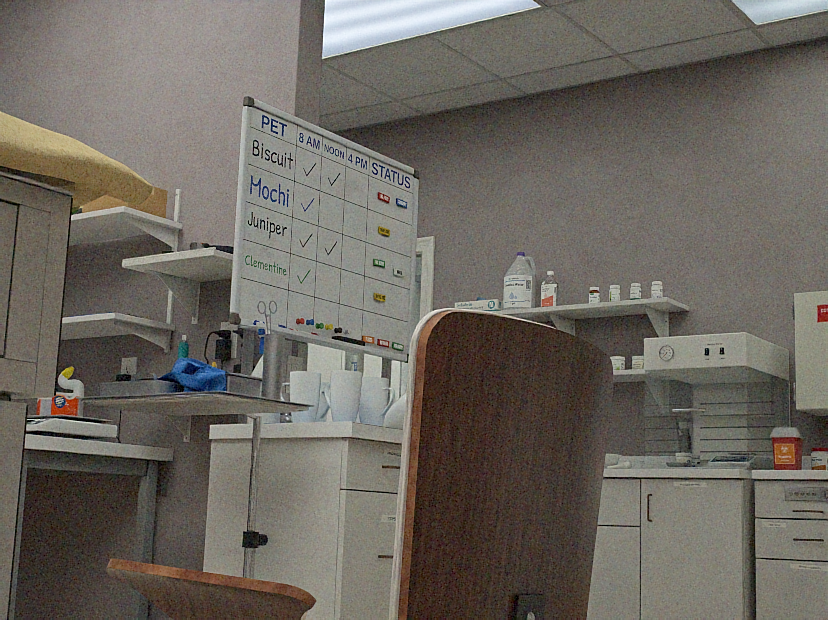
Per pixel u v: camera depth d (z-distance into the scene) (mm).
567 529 1554
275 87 3900
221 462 3372
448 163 6339
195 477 3818
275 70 3912
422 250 6331
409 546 1318
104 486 4045
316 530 3147
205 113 4064
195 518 3790
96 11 4483
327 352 7040
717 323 5367
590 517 1631
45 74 4595
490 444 1403
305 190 3759
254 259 3549
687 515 4661
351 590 3106
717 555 4569
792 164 5292
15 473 863
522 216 6029
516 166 6098
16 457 865
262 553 3236
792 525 4501
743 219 5377
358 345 3819
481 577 1393
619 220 5722
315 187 3799
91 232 4115
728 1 4968
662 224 5594
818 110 5266
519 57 5650
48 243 893
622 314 5597
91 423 3660
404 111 6436
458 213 6251
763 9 5049
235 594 1322
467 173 6260
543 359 1483
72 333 4107
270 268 3603
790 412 5121
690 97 5619
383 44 5541
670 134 5646
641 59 5625
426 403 1333
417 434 1328
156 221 3931
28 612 4155
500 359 1415
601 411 1648
